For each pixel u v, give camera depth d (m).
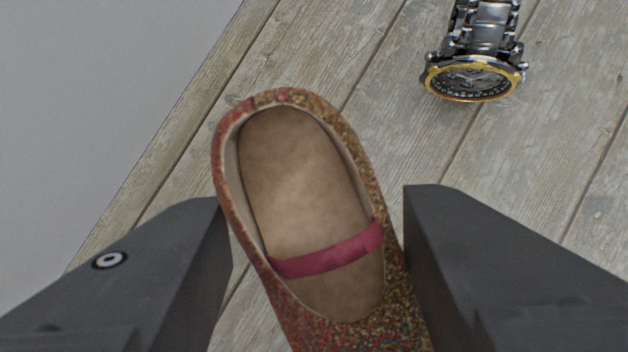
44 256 0.263
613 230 0.262
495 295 0.091
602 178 0.268
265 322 0.269
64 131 0.230
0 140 0.200
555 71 0.285
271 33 0.309
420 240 0.122
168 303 0.096
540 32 0.291
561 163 0.272
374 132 0.287
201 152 0.296
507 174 0.274
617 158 0.270
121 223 0.291
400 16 0.303
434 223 0.120
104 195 0.284
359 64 0.298
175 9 0.258
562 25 0.291
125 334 0.077
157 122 0.296
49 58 0.201
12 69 0.189
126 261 0.113
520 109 0.282
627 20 0.287
